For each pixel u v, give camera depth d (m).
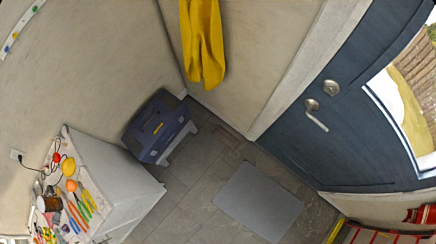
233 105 1.100
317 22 0.277
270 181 1.309
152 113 0.946
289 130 0.833
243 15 0.435
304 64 0.421
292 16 0.326
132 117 1.097
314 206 1.211
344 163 0.655
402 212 0.330
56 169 0.473
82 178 0.472
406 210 0.289
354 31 0.223
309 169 1.052
